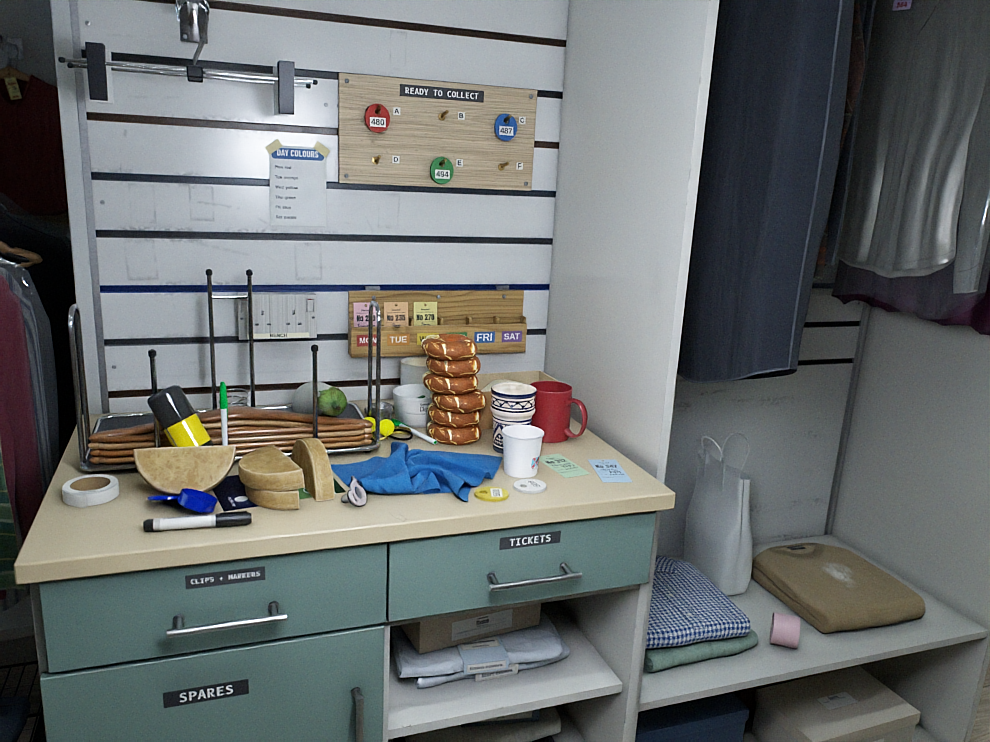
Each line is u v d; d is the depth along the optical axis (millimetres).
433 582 1157
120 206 1407
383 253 1589
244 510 1113
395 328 1596
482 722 1479
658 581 1757
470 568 1172
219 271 1492
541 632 1446
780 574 1864
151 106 1383
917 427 1937
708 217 1408
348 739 1177
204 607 1047
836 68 1193
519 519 1165
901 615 1759
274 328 1517
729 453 2028
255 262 1510
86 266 1412
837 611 1721
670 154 1262
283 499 1111
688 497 2019
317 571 1089
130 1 1332
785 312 1286
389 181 1542
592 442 1464
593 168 1511
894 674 2034
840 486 2183
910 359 1948
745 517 1818
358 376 1638
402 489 1183
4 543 1354
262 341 1553
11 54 3406
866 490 2096
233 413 1338
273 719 1125
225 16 1386
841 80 1204
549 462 1352
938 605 1873
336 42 1458
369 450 1339
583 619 1524
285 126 1479
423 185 1567
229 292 1508
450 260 1641
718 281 1386
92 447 1203
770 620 1772
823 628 1725
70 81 1331
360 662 1150
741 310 1331
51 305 1759
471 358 1381
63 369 1800
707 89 1188
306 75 1469
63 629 991
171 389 1166
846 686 1910
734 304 1347
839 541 2179
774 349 1299
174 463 1129
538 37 1583
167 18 1357
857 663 1654
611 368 1476
